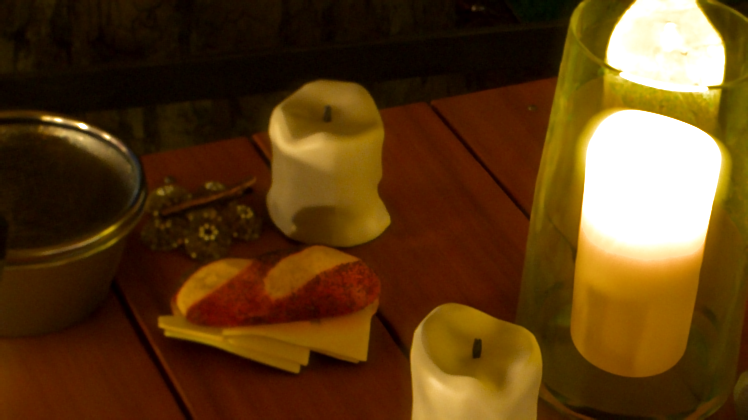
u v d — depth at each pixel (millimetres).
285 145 1145
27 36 1958
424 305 1144
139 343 1077
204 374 1063
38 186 1138
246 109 2052
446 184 1257
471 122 1326
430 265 1179
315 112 1173
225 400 1048
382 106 2227
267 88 1733
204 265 1081
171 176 1215
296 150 1141
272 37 2036
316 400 1059
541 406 1082
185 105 1996
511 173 1280
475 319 1014
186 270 1140
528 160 1296
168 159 1234
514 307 1156
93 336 1076
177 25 1958
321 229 1169
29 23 1952
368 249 1183
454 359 991
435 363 979
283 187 1165
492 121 1332
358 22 2136
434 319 1004
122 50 1963
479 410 973
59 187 1138
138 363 1062
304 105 1172
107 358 1062
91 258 1047
